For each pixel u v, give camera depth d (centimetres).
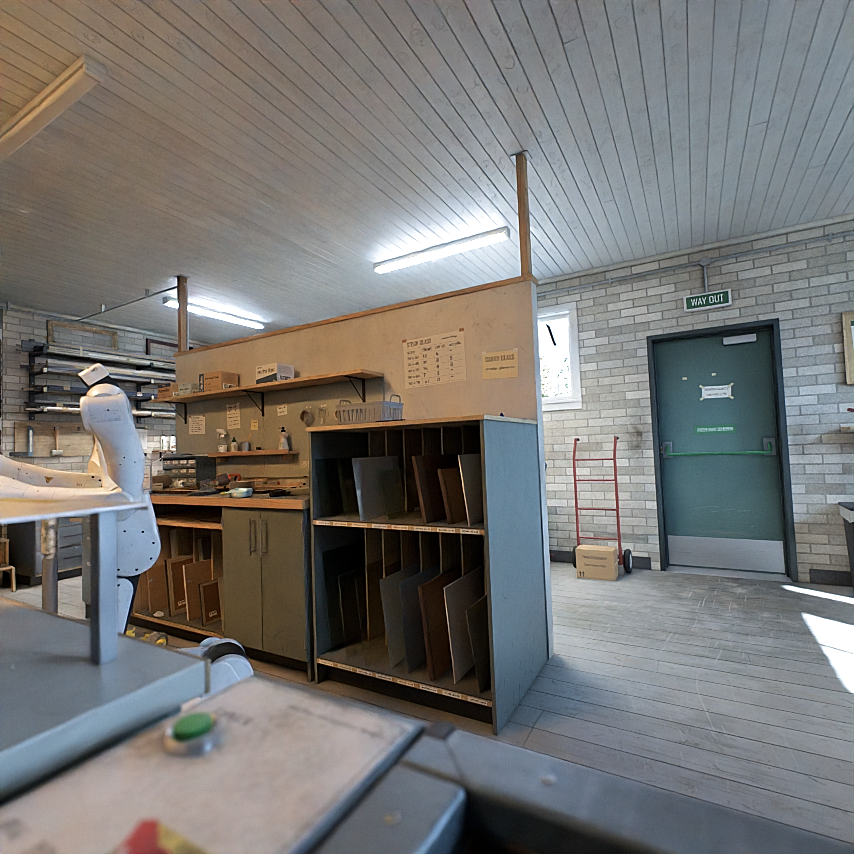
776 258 369.7
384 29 180.5
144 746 35.6
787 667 227.6
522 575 218.1
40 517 46.9
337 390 317.3
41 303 473.9
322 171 269.8
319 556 234.6
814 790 148.3
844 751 165.9
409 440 248.8
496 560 191.7
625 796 28.7
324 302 505.1
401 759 33.2
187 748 34.4
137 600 310.8
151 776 32.2
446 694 193.7
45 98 203.8
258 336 358.1
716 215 341.7
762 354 385.1
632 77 208.9
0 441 457.8
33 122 213.4
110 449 127.0
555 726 187.1
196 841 26.6
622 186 297.9
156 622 307.4
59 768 40.7
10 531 455.3
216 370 383.9
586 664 238.6
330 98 214.4
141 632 272.3
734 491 392.6
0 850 26.5
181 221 320.6
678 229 362.5
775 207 332.8
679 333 401.7
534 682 222.4
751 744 171.6
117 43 182.3
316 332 330.4
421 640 220.9
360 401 307.4
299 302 501.1
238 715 39.4
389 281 449.4
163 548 327.7
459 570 236.6
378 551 257.1
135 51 186.1
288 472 338.4
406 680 203.8
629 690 212.1
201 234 340.8
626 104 225.7
